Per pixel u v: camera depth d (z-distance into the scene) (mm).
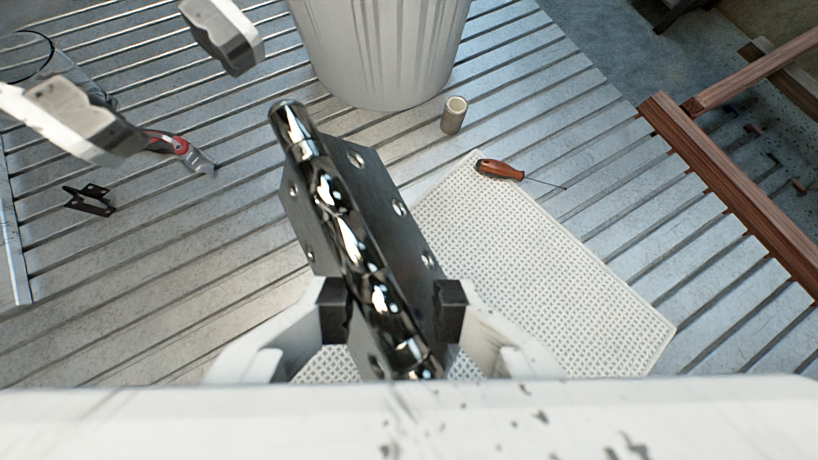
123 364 322
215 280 348
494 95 452
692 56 1750
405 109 445
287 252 358
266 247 359
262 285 345
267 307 337
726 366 343
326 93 436
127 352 315
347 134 423
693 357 345
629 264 377
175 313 330
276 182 387
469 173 403
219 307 334
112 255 346
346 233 80
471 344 82
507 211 388
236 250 356
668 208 406
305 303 76
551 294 357
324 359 321
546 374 59
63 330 319
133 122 404
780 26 1696
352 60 336
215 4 79
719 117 1612
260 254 356
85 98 68
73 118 67
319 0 272
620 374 332
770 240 635
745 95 1674
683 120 690
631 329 348
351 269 79
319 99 436
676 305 363
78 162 381
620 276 371
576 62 483
